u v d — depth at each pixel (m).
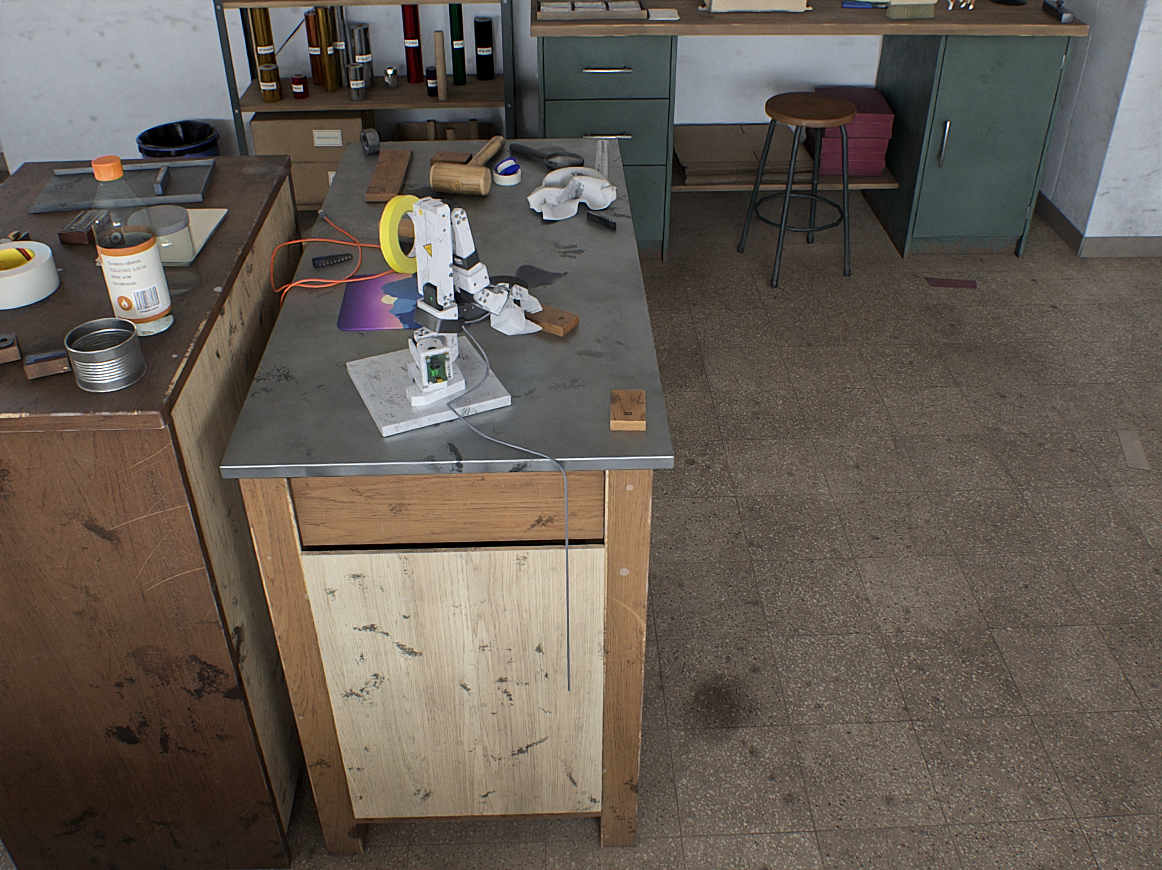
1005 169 3.758
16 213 1.854
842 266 3.903
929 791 2.070
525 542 1.756
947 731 2.189
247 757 1.753
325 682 1.694
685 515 2.755
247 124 4.232
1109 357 3.389
